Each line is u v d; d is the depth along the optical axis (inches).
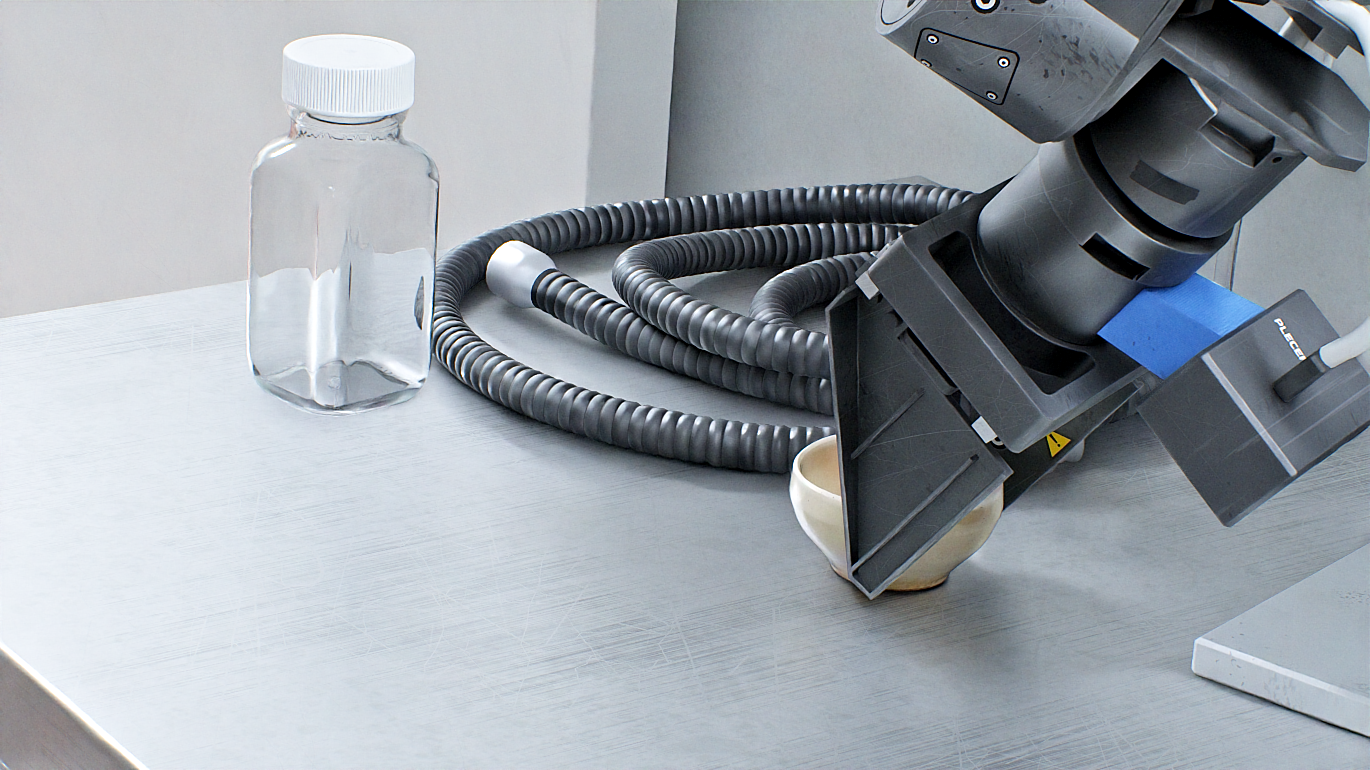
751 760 40.02
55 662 41.23
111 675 41.00
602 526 46.10
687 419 48.13
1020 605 44.59
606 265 56.06
